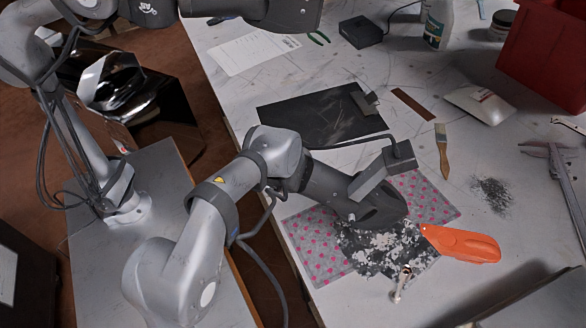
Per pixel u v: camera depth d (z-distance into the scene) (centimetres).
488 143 85.4
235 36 134.4
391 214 59.1
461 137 87.7
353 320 62.3
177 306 28.8
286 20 48.2
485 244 64.4
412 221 73.4
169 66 284.0
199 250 30.4
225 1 46.2
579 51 80.8
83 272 79.8
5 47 50.5
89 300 75.1
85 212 91.3
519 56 95.3
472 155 83.5
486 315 54.0
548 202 73.1
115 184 79.5
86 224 88.7
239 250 167.4
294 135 46.1
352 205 56.8
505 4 127.7
